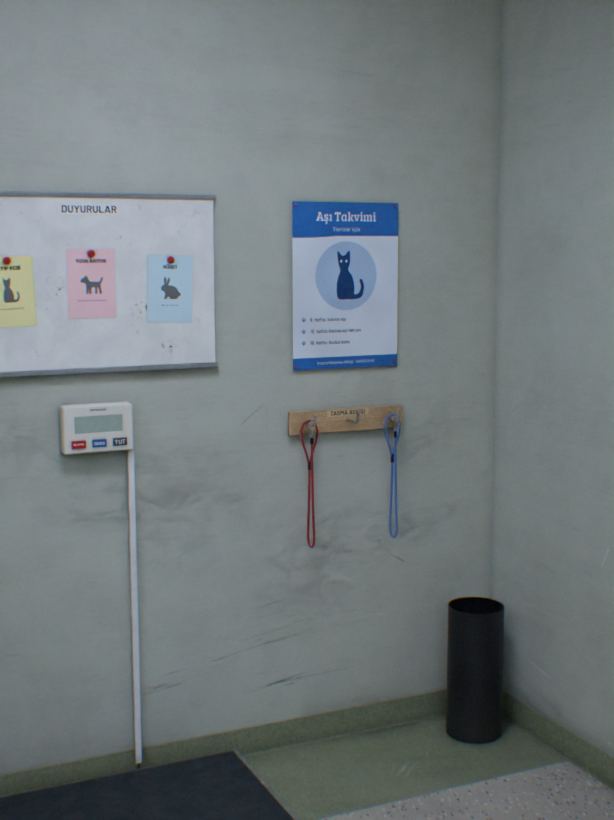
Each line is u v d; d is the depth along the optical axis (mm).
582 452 3668
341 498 3902
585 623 3709
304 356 3756
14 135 3284
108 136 3399
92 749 3635
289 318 3730
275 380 3738
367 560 3979
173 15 3435
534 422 3898
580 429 3670
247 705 3852
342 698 4010
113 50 3372
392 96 3783
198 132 3516
